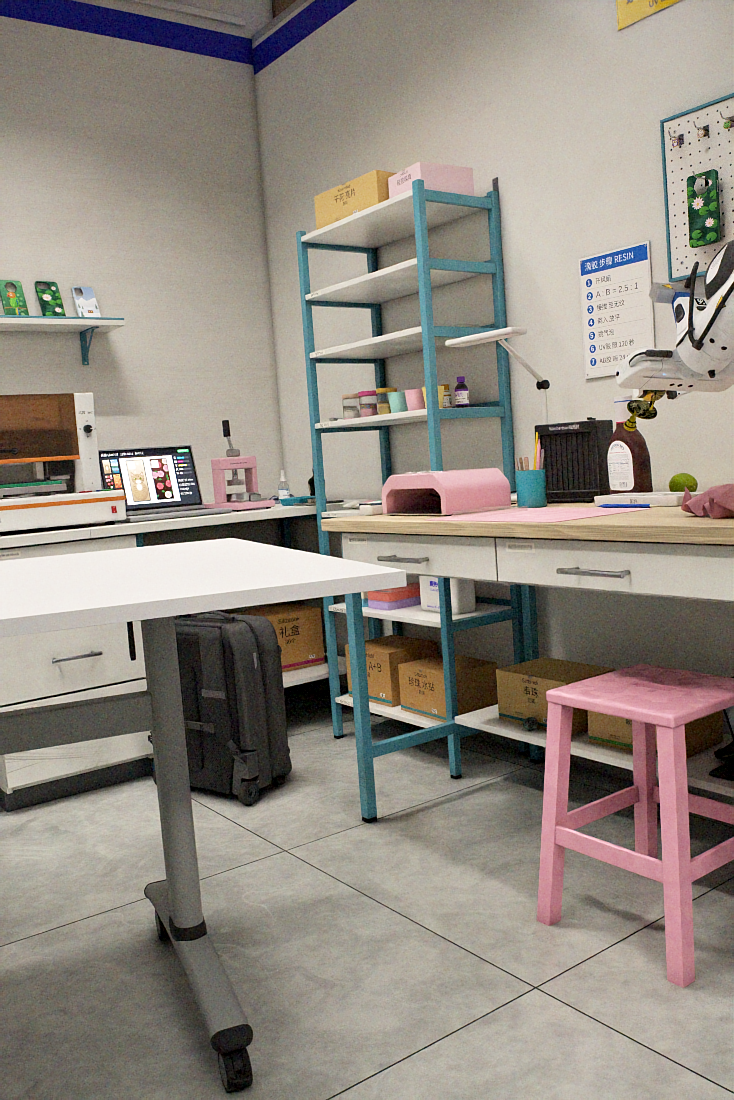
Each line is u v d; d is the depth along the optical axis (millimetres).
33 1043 1491
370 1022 1496
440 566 1972
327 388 3422
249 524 3645
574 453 2222
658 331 2269
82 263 3222
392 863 2095
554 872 1755
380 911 1873
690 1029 1411
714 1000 1480
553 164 2467
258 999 1585
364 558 2188
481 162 2677
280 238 3562
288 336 3593
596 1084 1303
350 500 3272
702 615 2260
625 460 2106
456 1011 1510
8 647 2528
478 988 1572
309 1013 1533
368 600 2925
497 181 2632
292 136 3423
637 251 2283
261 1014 1539
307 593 1182
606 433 2202
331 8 3150
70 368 3211
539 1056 1377
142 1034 1501
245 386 3613
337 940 1769
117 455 3030
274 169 3543
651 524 1515
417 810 2403
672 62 2147
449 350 2877
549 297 2533
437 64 2773
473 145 2694
